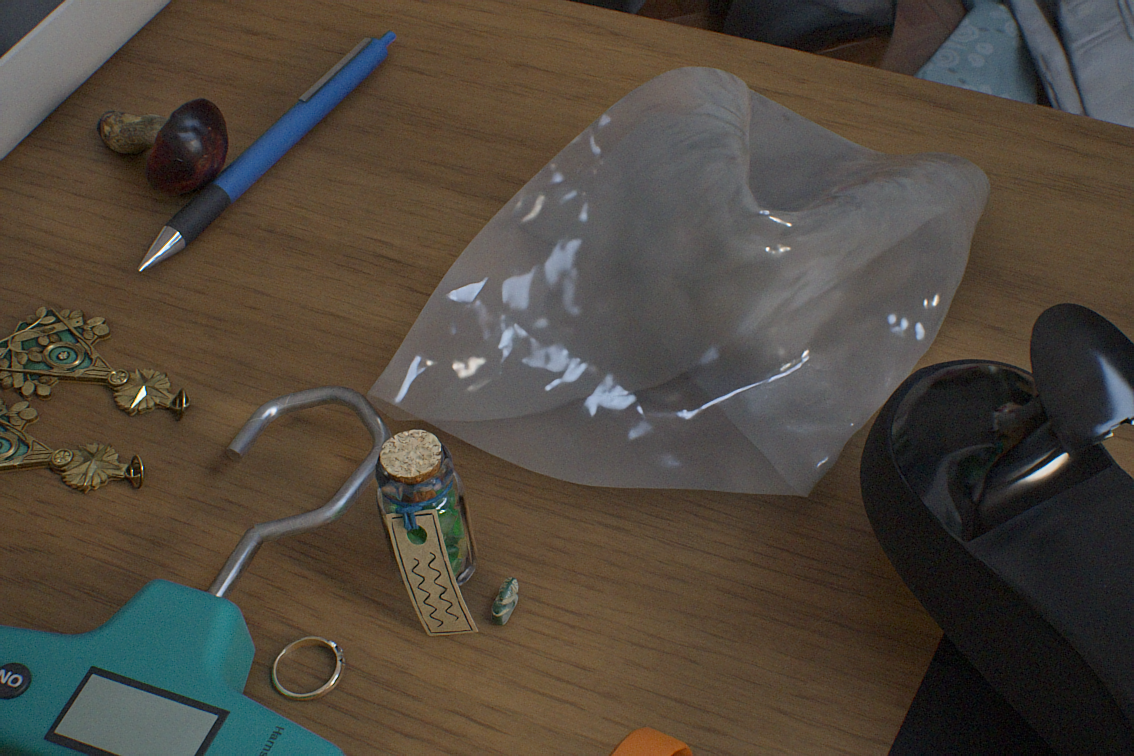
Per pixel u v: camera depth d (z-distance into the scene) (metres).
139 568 0.550
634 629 0.519
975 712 0.490
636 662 0.511
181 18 0.738
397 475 0.499
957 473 0.463
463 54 0.704
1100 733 0.421
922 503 0.469
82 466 0.574
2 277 0.643
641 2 1.950
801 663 0.506
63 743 0.476
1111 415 0.402
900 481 0.474
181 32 0.732
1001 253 0.605
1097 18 1.753
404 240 0.636
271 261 0.635
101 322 0.619
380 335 0.606
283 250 0.638
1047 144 0.639
